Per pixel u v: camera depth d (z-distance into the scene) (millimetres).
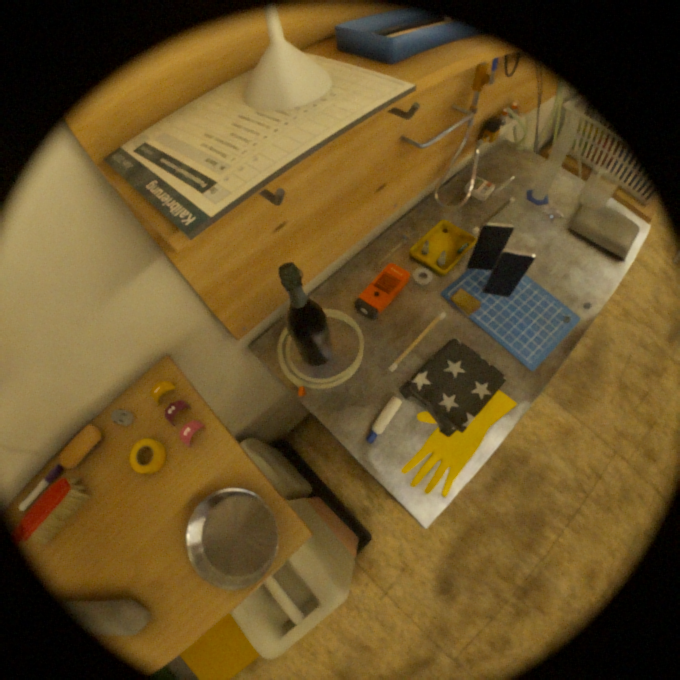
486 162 1017
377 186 744
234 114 320
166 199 273
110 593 478
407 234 921
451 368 741
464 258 869
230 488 493
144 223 423
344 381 766
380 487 1476
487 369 728
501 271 728
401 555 1355
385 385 752
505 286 771
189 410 595
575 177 961
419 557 1344
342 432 719
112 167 310
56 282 397
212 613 458
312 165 565
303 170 559
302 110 307
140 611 433
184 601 468
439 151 821
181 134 317
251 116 314
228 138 301
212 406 920
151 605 467
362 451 699
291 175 549
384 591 1305
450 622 1226
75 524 529
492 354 754
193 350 704
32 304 389
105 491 549
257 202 539
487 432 686
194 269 540
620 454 1398
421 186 883
